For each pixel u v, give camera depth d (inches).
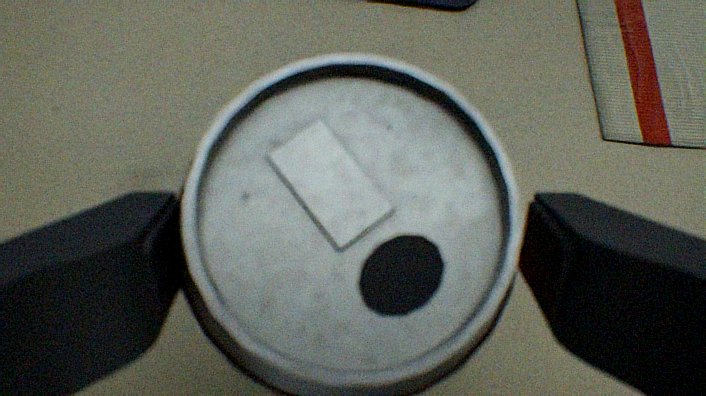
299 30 8.63
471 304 3.41
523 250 4.09
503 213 3.51
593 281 3.19
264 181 3.53
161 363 7.37
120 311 3.20
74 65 8.31
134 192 3.91
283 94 3.67
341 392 3.45
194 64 8.41
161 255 3.51
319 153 3.54
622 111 8.52
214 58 8.45
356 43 8.63
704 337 2.74
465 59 8.66
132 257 3.19
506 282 3.29
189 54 8.44
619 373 3.24
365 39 8.65
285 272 3.40
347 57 3.59
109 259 3.05
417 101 3.71
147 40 8.46
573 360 7.65
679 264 2.84
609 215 3.52
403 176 3.58
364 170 3.54
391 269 3.42
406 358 3.32
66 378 3.07
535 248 3.83
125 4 8.59
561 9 8.96
